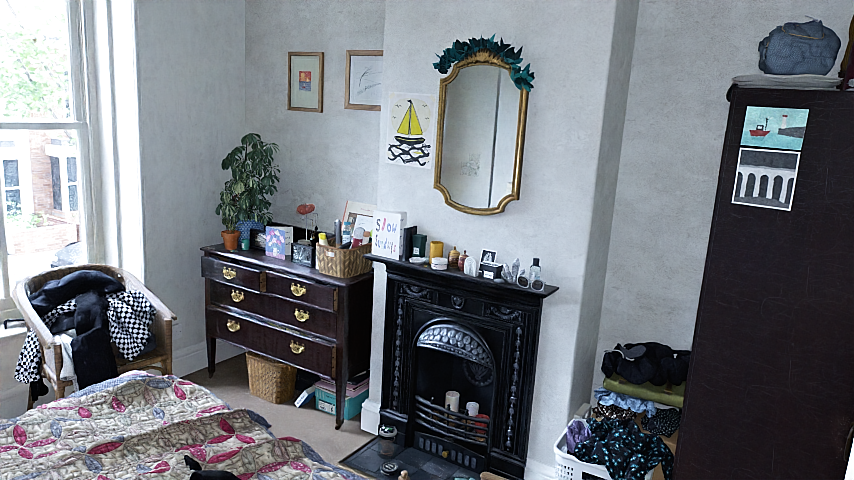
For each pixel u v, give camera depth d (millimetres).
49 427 2020
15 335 3144
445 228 2901
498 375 2832
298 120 3715
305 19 3574
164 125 3473
